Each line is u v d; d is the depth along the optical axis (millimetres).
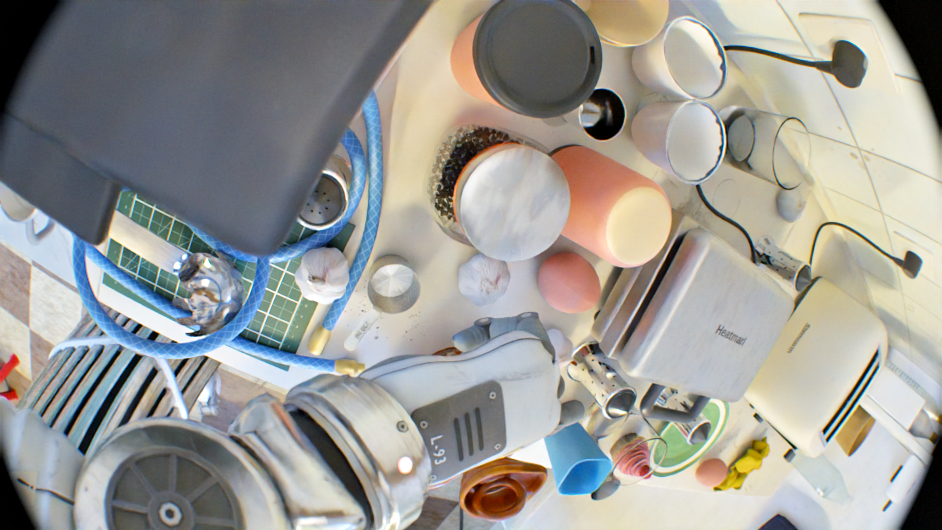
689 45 360
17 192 65
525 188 321
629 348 437
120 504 75
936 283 373
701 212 504
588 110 377
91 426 481
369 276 420
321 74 75
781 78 370
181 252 351
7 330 1053
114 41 57
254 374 450
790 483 983
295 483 112
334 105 78
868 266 597
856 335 496
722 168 487
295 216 89
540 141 423
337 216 314
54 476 71
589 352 526
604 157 382
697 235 395
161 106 67
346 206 316
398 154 397
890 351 828
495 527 2064
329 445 130
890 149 287
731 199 509
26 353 1121
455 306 474
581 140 432
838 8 197
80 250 244
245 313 355
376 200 396
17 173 63
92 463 79
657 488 1429
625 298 472
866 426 776
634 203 325
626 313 457
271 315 425
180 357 314
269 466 112
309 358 446
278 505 102
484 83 269
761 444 759
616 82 414
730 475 765
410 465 136
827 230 594
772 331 470
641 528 1396
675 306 405
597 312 520
